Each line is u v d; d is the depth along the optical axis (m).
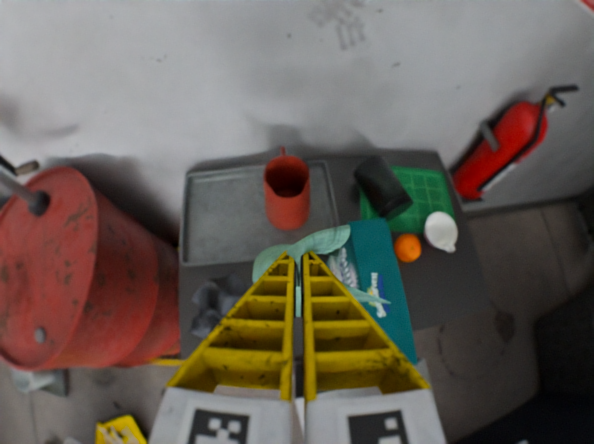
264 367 0.063
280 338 0.075
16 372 0.819
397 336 0.268
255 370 0.064
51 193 0.517
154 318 0.690
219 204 0.666
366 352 0.063
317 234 0.115
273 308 0.085
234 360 0.062
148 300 0.650
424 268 0.605
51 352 0.348
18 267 0.420
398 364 0.060
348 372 0.065
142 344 0.668
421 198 0.691
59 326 0.376
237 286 0.573
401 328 0.273
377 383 0.070
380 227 0.328
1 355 0.301
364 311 0.078
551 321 1.063
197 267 0.595
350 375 0.066
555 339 1.000
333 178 0.713
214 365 0.064
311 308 0.080
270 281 0.095
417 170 0.734
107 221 0.522
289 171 0.591
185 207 0.636
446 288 0.582
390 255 0.312
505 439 0.737
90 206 0.503
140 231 0.729
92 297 0.419
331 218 0.654
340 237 0.117
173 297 0.816
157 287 0.693
